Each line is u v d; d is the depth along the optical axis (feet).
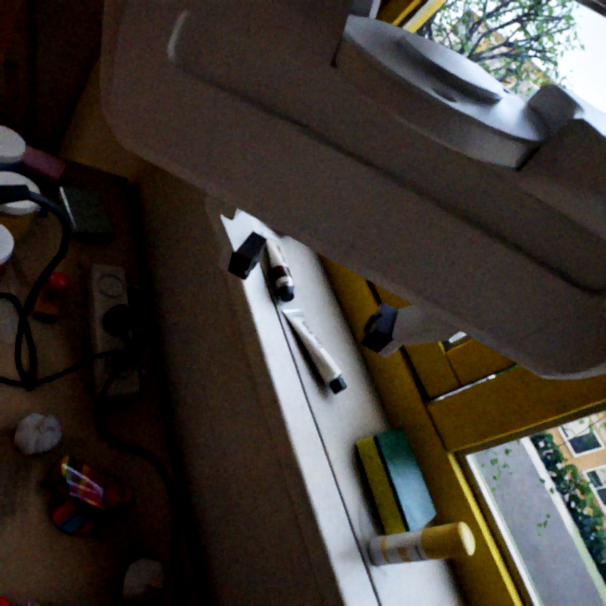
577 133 0.229
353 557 0.979
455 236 0.324
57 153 4.806
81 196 2.046
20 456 1.267
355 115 0.291
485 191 0.294
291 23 0.252
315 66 0.268
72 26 3.618
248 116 0.318
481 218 0.311
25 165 1.852
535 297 0.335
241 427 1.437
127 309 1.694
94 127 3.560
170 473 1.642
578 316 0.331
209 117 0.333
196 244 1.834
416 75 0.236
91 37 3.786
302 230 0.386
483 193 0.296
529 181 0.265
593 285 0.312
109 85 0.346
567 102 0.277
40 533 1.183
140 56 0.313
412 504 1.130
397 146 0.296
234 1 0.254
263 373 1.171
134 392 1.622
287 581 1.187
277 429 1.101
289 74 0.287
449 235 0.326
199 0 0.262
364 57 0.231
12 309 1.522
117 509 1.381
